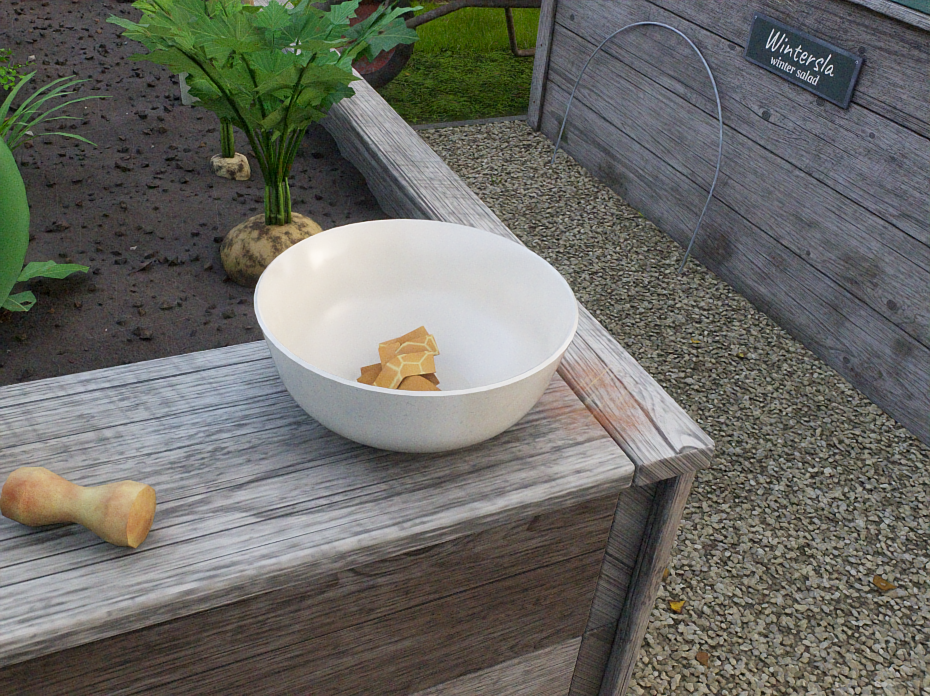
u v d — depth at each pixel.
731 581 1.406
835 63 1.745
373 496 0.503
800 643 1.325
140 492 0.448
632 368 0.622
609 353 0.635
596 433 0.563
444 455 0.535
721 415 1.756
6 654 0.416
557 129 2.774
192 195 0.903
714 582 1.401
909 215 1.663
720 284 2.168
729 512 1.538
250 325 0.718
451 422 0.469
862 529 1.526
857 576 1.435
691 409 1.755
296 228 0.791
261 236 0.777
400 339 0.567
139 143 1.018
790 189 1.927
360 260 0.597
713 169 2.144
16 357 0.675
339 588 0.520
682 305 2.075
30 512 0.447
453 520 0.497
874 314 1.779
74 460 0.508
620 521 0.605
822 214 1.858
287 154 0.753
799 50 1.822
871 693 1.265
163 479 0.501
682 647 1.297
